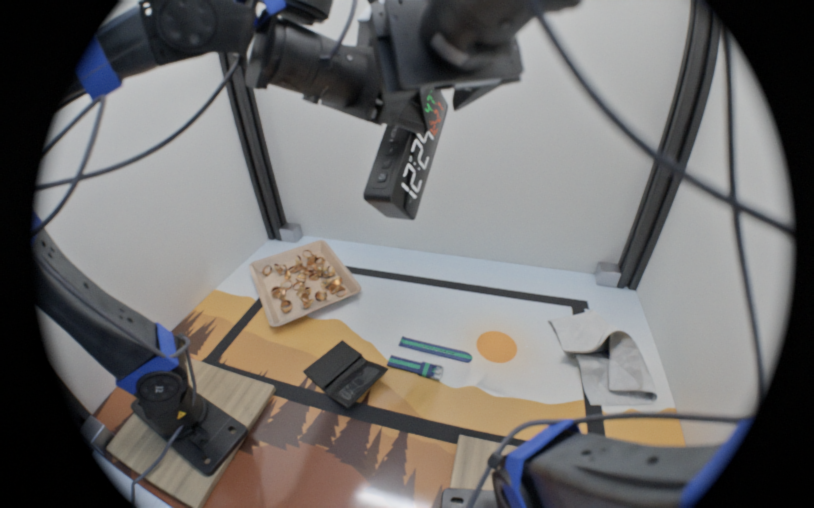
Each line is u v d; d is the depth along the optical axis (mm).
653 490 137
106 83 209
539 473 220
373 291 661
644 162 540
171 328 579
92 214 419
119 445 380
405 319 596
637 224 587
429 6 205
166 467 366
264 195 755
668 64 450
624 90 490
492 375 495
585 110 523
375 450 408
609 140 538
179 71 521
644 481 146
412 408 456
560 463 212
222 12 230
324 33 562
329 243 812
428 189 681
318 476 380
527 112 551
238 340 562
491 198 655
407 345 544
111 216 449
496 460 268
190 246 605
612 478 168
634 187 567
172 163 542
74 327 264
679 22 413
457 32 195
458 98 336
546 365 506
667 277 518
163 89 499
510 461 256
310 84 309
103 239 440
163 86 498
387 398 469
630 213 595
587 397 455
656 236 564
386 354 534
